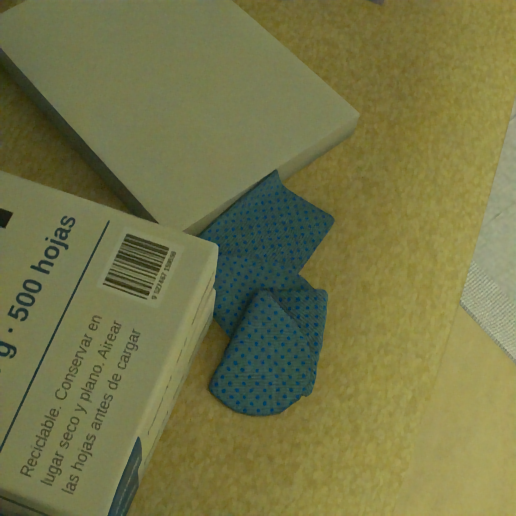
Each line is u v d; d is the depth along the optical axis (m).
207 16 0.805
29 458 0.506
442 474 0.823
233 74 0.771
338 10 0.870
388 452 0.642
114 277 0.573
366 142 0.786
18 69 0.755
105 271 0.575
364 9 0.875
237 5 0.816
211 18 0.804
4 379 0.529
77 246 0.582
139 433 0.524
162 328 0.559
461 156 0.791
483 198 0.769
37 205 0.595
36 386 0.530
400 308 0.705
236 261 0.702
